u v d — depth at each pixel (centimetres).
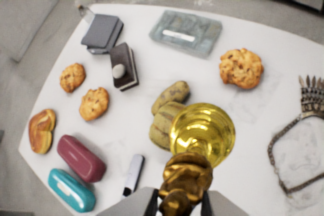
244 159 38.6
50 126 57.8
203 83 47.1
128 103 52.3
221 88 45.2
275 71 41.9
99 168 45.8
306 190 31.4
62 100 62.0
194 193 8.7
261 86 42.1
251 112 41.2
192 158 10.9
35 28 270.6
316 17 128.3
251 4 153.9
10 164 200.1
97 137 52.3
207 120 18.9
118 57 53.0
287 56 41.8
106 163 48.9
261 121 39.8
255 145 38.7
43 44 248.7
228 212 6.8
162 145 38.3
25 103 220.2
